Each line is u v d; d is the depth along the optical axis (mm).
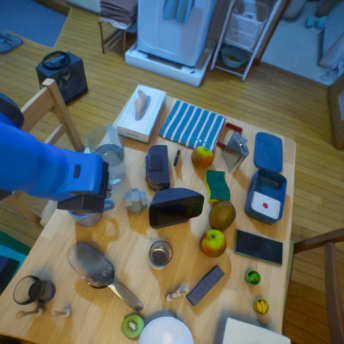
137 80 2018
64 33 2266
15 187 299
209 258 634
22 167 286
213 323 554
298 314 1223
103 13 1874
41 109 769
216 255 594
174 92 1999
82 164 360
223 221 629
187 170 771
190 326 545
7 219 1283
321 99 2250
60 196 363
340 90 2117
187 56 1977
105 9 1857
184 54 1975
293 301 1254
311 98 2233
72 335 505
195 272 611
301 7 3005
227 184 762
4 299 524
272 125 1948
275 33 2843
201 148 740
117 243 623
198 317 557
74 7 2537
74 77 1794
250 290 604
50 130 1634
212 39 2343
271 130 1915
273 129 1925
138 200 616
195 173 769
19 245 835
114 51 2198
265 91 2175
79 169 356
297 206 1574
